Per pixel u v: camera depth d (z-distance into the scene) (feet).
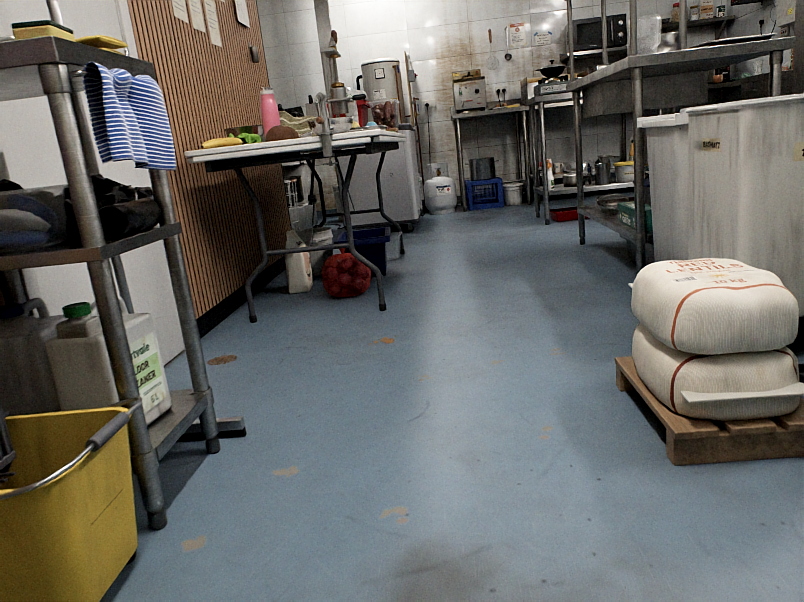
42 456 3.724
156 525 3.991
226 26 10.654
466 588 3.176
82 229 3.525
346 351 7.169
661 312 4.219
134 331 4.213
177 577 3.518
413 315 8.362
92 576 3.166
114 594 3.434
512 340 6.901
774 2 15.978
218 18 10.323
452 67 20.477
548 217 14.922
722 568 3.114
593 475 4.068
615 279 9.060
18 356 4.145
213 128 9.597
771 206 5.191
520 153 20.833
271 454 4.863
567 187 15.217
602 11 11.018
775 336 3.918
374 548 3.577
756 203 5.192
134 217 3.969
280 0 20.265
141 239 4.031
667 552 3.273
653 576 3.113
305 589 3.302
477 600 3.085
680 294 4.096
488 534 3.587
